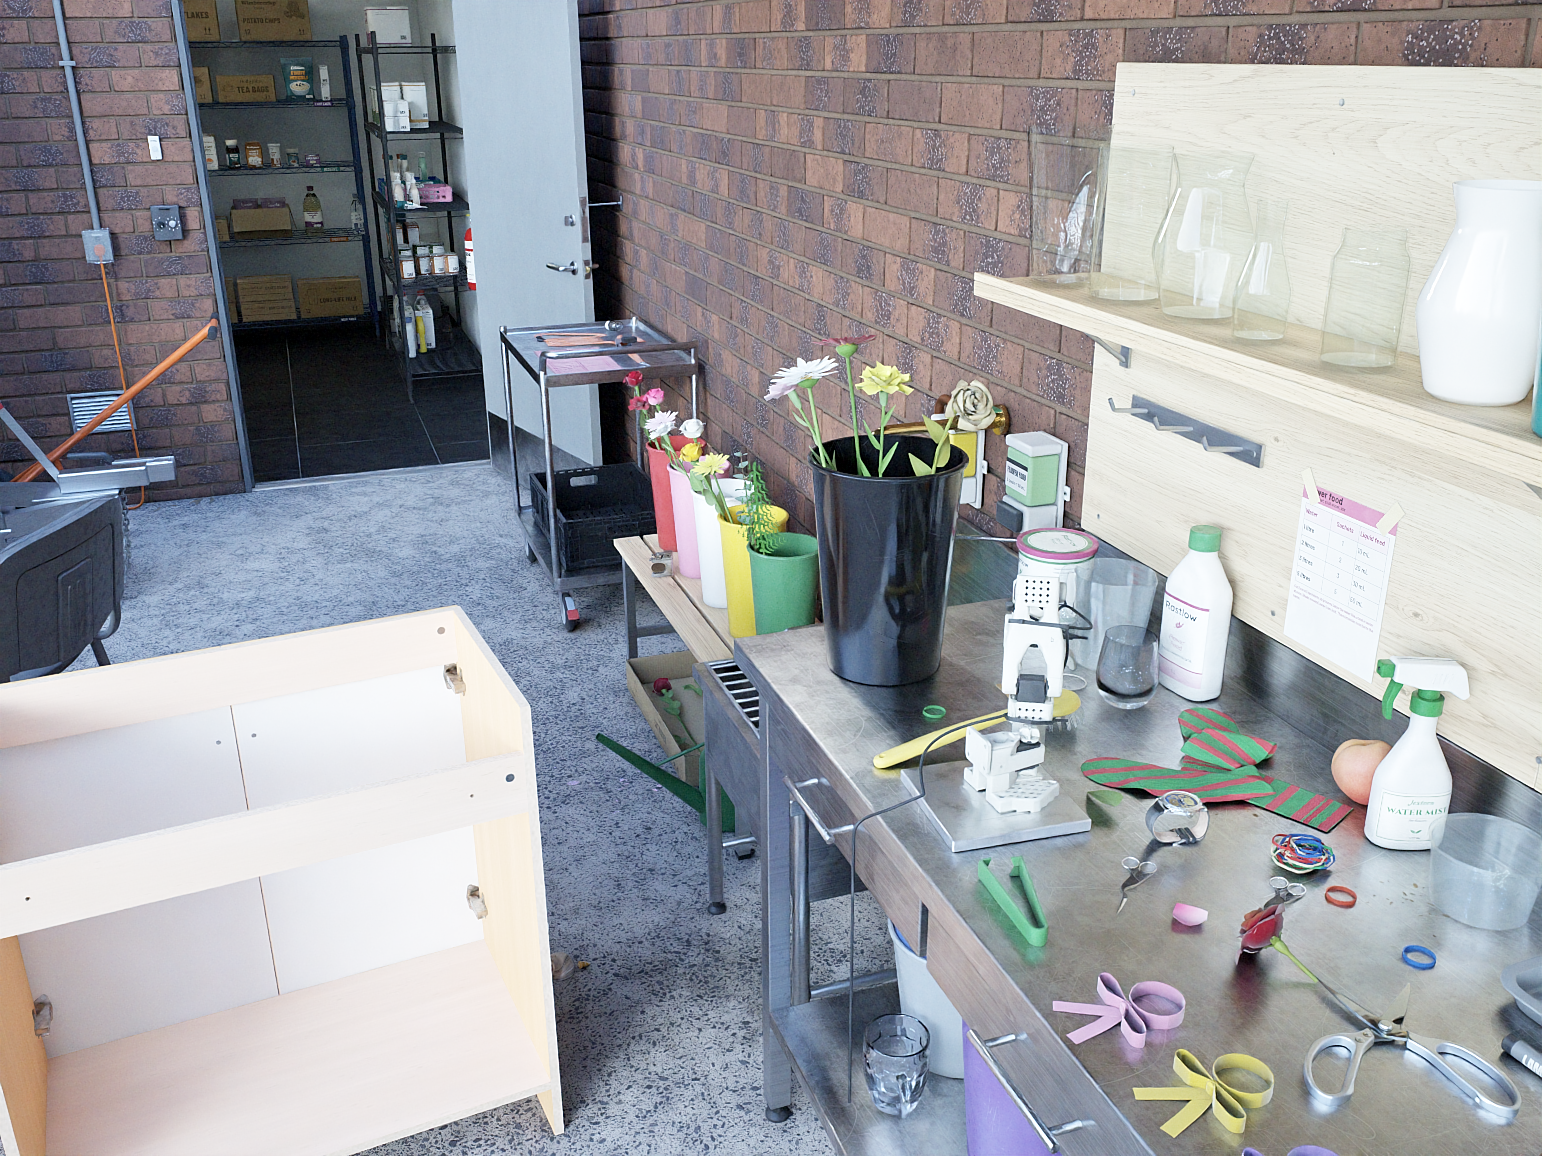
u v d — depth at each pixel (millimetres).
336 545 5145
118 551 3179
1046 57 2195
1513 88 1358
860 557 1850
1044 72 2206
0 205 5113
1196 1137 1128
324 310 8666
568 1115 2388
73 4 4977
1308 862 1482
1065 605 1700
